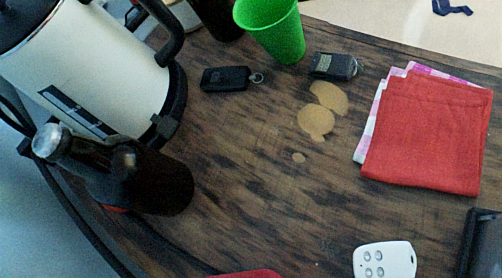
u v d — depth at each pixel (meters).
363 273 0.199
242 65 0.354
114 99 0.211
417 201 0.264
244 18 0.320
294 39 0.341
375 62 0.386
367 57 0.391
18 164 0.177
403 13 1.589
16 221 0.114
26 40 0.127
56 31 0.153
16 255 0.090
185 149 0.271
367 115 0.332
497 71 0.382
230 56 0.375
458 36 1.490
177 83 0.315
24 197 0.146
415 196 0.267
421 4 1.641
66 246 0.140
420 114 0.327
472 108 0.332
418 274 0.210
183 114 0.303
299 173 0.275
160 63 0.293
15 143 0.203
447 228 0.244
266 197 0.251
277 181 0.265
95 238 0.146
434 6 1.623
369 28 1.506
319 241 0.226
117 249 0.199
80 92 0.176
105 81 0.202
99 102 0.195
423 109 0.332
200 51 0.376
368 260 0.208
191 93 0.326
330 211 0.250
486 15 1.599
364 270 0.202
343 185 0.271
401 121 0.320
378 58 0.391
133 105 0.233
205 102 0.320
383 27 1.515
